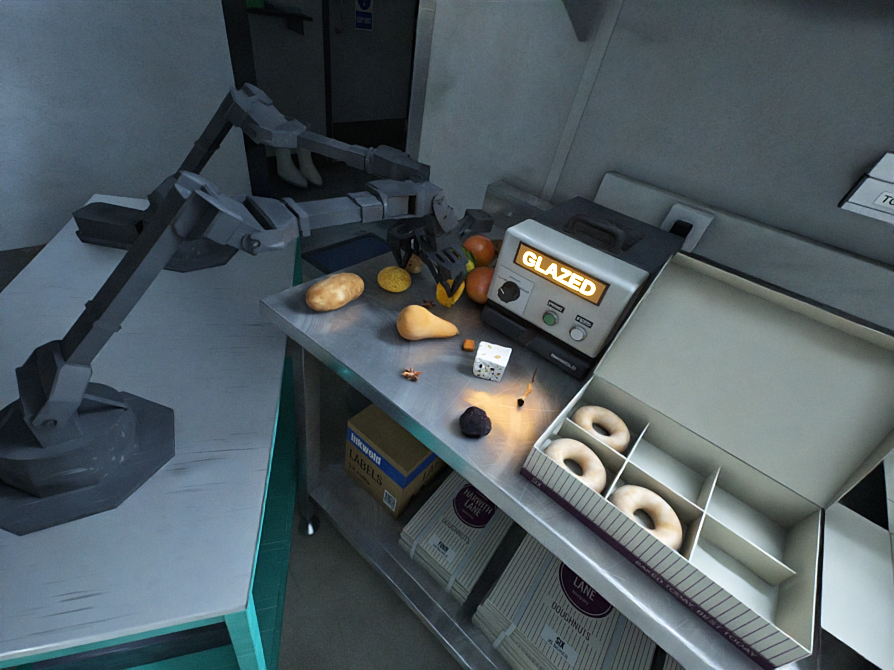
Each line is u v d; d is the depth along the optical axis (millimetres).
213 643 940
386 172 836
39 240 1703
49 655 494
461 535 1114
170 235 500
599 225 739
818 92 827
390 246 916
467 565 1063
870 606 518
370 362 726
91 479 586
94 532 560
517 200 1195
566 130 1107
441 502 1171
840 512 613
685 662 503
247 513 602
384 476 1133
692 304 656
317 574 1288
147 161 1795
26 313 810
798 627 486
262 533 1139
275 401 750
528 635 912
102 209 1010
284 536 1141
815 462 590
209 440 675
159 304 885
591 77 1028
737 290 635
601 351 770
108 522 570
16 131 1512
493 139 1241
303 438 1061
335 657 1157
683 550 555
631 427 709
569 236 770
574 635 929
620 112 1021
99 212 999
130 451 622
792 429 601
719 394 636
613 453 622
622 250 755
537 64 1091
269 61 3008
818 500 588
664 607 515
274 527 1154
